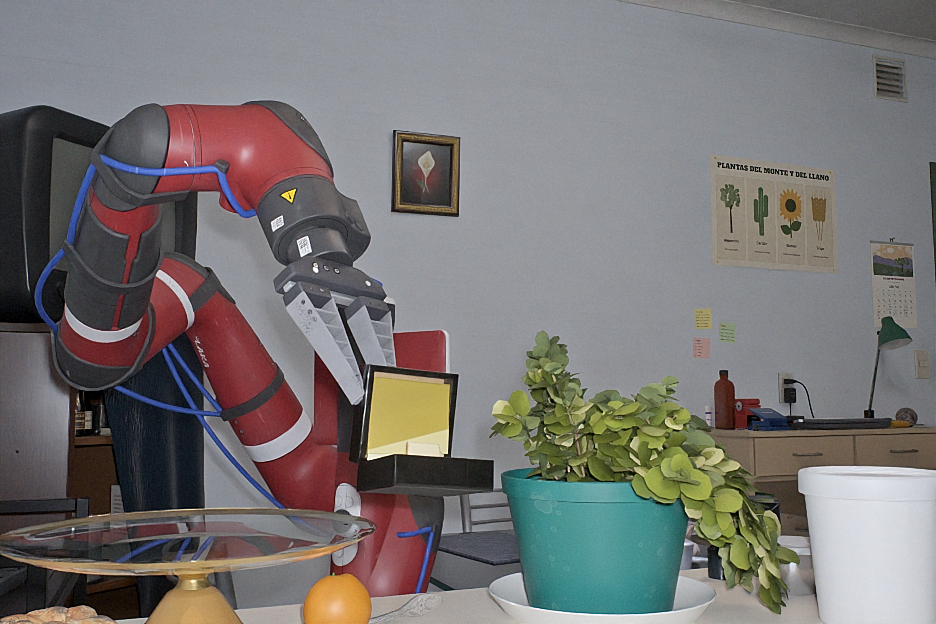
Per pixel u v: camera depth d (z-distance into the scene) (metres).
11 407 1.936
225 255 2.755
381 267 2.938
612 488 0.709
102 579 2.054
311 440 1.378
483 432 3.022
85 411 2.080
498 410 0.782
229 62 2.809
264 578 2.717
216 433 2.701
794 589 0.828
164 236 2.348
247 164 0.877
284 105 0.919
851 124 3.754
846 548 0.707
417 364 1.243
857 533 0.701
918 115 3.903
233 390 1.302
